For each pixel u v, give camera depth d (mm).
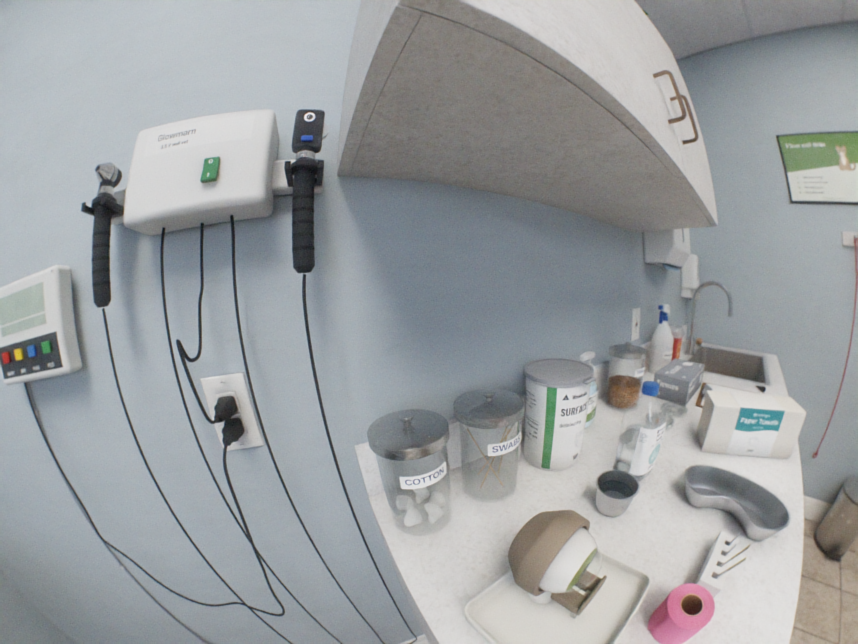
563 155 291
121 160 122
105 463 139
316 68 254
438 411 453
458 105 192
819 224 447
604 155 275
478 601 198
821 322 519
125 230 157
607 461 430
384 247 370
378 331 383
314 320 333
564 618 164
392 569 442
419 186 382
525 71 143
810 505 424
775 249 710
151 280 196
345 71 279
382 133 229
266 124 197
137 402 190
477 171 355
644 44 229
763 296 817
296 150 232
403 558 266
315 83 262
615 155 269
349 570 389
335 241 333
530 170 349
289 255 303
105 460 140
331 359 351
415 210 386
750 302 891
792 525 123
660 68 263
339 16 235
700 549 186
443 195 405
